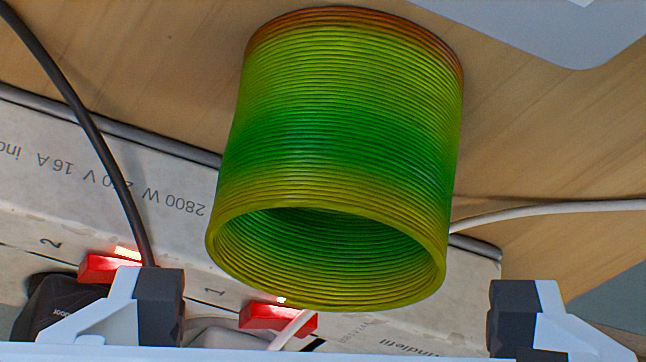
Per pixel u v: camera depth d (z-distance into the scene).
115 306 0.270
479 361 0.240
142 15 0.367
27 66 0.399
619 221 0.435
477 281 0.450
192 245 0.411
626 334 2.274
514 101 0.380
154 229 0.408
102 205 0.404
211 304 0.448
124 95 0.407
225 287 0.420
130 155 0.416
